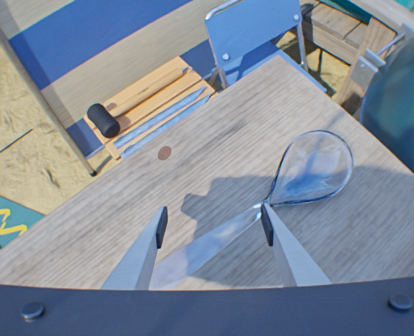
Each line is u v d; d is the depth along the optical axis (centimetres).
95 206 21.8
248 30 102.1
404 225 20.7
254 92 25.2
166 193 22.0
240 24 99.7
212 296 8.7
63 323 7.7
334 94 151.2
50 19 77.1
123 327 7.6
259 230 20.9
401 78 47.9
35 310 7.8
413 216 20.9
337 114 24.3
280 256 14.7
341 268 19.7
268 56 123.5
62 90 96.0
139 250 14.4
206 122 24.2
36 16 73.9
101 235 20.9
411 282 8.7
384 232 20.6
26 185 136.0
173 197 21.9
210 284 19.6
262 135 23.6
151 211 21.5
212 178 22.4
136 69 110.4
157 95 100.9
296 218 21.1
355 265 19.8
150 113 99.4
